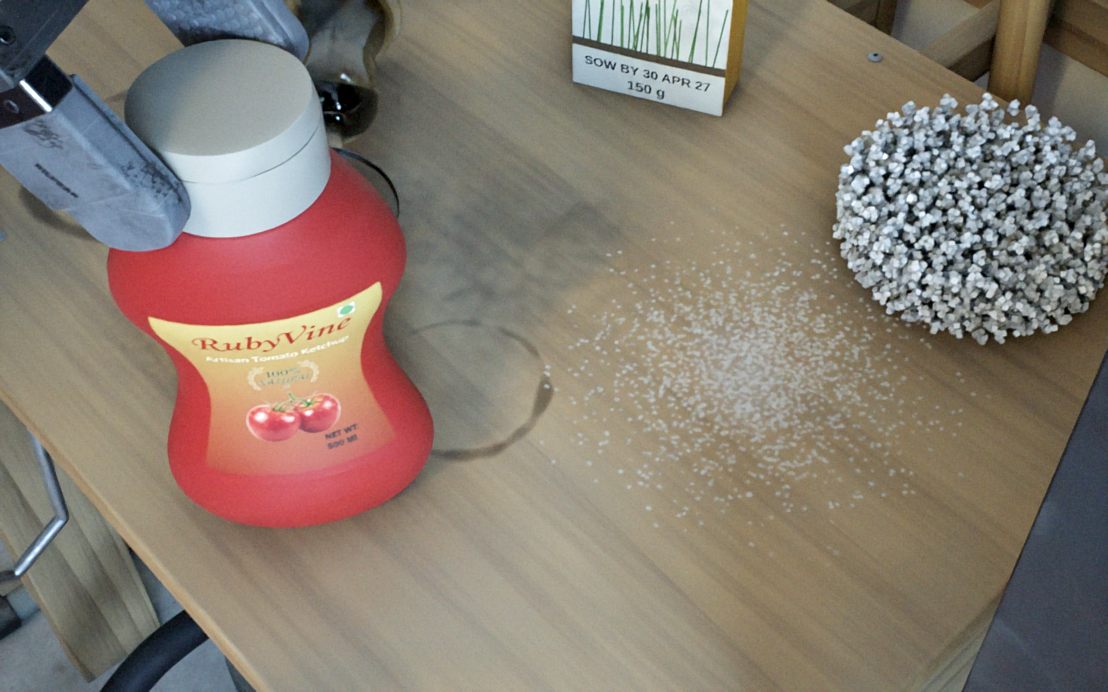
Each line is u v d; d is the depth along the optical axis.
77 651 1.378
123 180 0.361
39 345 0.570
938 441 0.538
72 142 0.353
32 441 0.664
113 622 1.392
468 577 0.499
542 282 0.592
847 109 0.664
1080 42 0.774
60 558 1.284
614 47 0.652
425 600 0.493
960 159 0.586
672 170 0.637
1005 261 0.558
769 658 0.478
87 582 1.330
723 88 0.648
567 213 0.619
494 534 0.511
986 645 0.233
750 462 0.531
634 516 0.516
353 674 0.475
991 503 0.519
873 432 0.541
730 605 0.492
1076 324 0.576
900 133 0.604
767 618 0.488
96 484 0.526
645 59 0.651
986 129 0.601
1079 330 0.574
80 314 0.581
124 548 1.340
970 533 0.511
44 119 0.350
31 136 0.358
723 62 0.637
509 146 0.648
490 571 0.501
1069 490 0.198
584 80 0.674
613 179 0.633
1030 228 0.556
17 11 0.333
